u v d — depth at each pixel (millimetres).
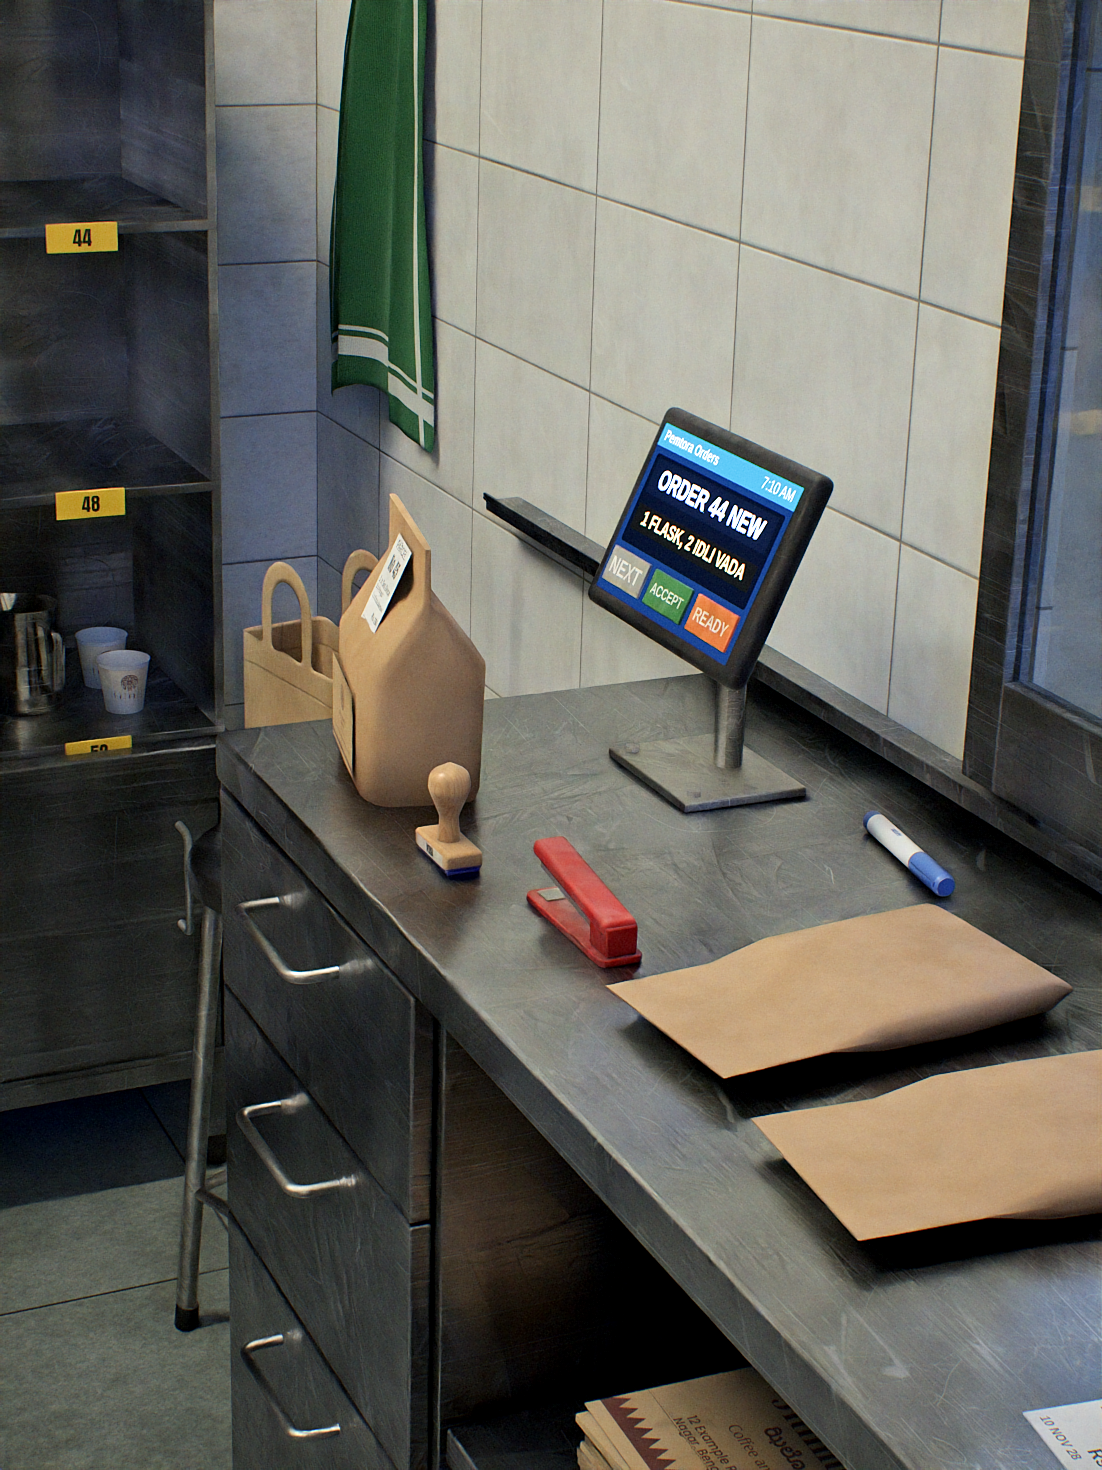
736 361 2328
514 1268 1881
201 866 2697
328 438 3366
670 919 1816
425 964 1748
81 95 3113
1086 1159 1438
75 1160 3298
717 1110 1550
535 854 1825
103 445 3116
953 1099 1508
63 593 3310
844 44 2097
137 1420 2772
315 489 3430
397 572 2000
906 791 2069
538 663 2822
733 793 2032
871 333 2112
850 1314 1342
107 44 3106
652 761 2095
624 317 2527
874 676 2173
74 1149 3325
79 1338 2916
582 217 2587
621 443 2566
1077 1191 1422
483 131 2788
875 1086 1585
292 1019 2048
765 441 2297
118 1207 3191
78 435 3161
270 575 2640
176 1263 3073
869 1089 1581
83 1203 3198
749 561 1940
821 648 2249
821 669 2253
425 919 1804
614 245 2528
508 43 2701
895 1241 1413
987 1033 1659
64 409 3231
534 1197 1868
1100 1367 1302
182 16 2861
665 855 1928
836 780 2088
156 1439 2741
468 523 2959
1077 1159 1438
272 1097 2125
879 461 2124
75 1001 3104
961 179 1967
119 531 3315
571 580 2716
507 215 2756
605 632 2654
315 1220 2055
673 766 2085
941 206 1996
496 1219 1860
